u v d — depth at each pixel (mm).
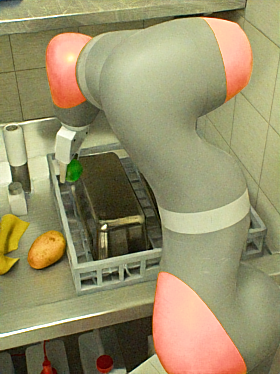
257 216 1389
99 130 1775
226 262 760
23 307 1285
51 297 1309
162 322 804
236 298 799
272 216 1407
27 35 1535
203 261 757
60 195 1467
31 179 1623
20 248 1446
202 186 716
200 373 790
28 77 1612
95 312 1254
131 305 1270
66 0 1311
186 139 694
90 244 1428
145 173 733
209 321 769
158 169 707
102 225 1319
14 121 1687
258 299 821
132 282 1331
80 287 1292
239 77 700
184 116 679
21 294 1317
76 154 1336
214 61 669
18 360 1947
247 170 1514
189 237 754
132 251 1382
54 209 1574
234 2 1332
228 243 753
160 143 681
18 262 1404
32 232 1496
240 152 1540
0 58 1554
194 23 683
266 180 1405
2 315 1249
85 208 1457
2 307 1286
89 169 1501
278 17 1200
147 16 1292
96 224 1331
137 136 679
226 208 736
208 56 665
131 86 650
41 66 1602
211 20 698
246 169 1519
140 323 2072
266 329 814
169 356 802
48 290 1327
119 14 1270
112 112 680
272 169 1360
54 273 1372
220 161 733
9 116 1672
